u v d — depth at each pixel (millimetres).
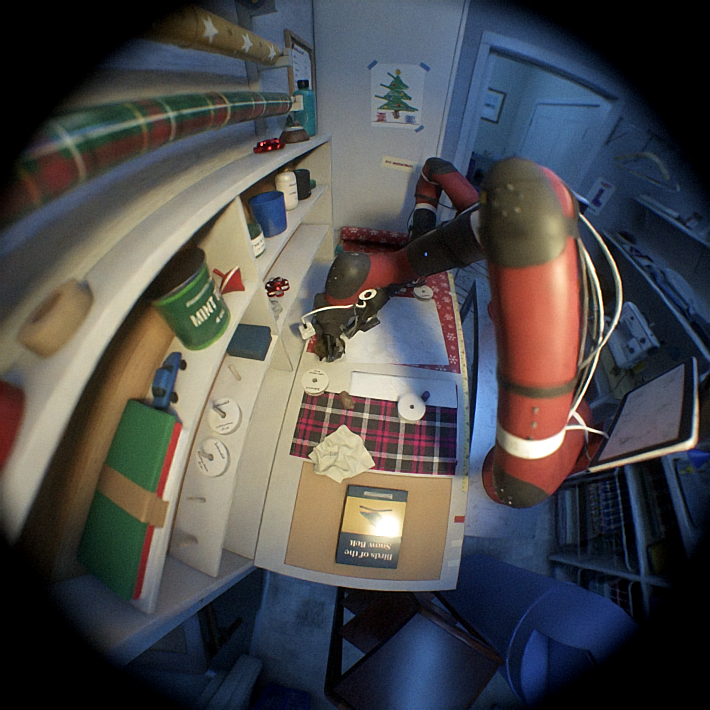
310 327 628
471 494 563
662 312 780
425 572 431
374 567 429
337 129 720
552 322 169
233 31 120
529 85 1115
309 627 814
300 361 751
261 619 814
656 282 685
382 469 587
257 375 515
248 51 161
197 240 340
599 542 688
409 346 790
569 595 362
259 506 518
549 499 1202
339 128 716
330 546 474
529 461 231
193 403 288
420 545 474
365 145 779
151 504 180
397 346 788
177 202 236
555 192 130
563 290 155
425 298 885
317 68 482
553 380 186
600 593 526
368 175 912
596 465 212
